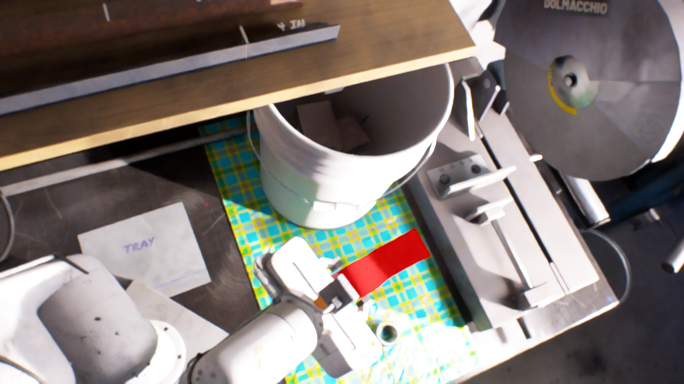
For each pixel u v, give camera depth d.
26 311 0.510
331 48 0.536
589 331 2.016
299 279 0.646
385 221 1.039
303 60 0.522
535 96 0.896
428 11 0.587
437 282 1.007
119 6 0.474
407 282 0.994
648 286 2.158
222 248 0.950
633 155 0.742
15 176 0.925
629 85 0.701
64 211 0.918
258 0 0.514
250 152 1.041
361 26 0.557
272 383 0.544
